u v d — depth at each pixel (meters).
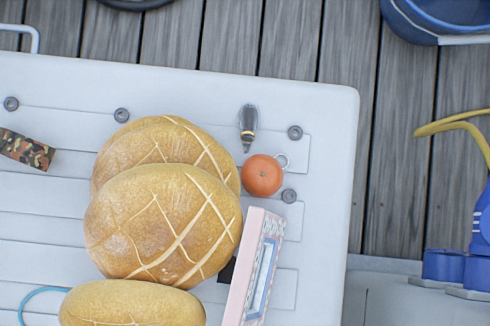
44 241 0.878
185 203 0.699
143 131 0.771
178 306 0.734
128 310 0.713
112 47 1.472
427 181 1.477
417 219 1.444
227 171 0.785
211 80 0.899
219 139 0.888
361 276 1.252
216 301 0.870
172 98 0.895
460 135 1.461
